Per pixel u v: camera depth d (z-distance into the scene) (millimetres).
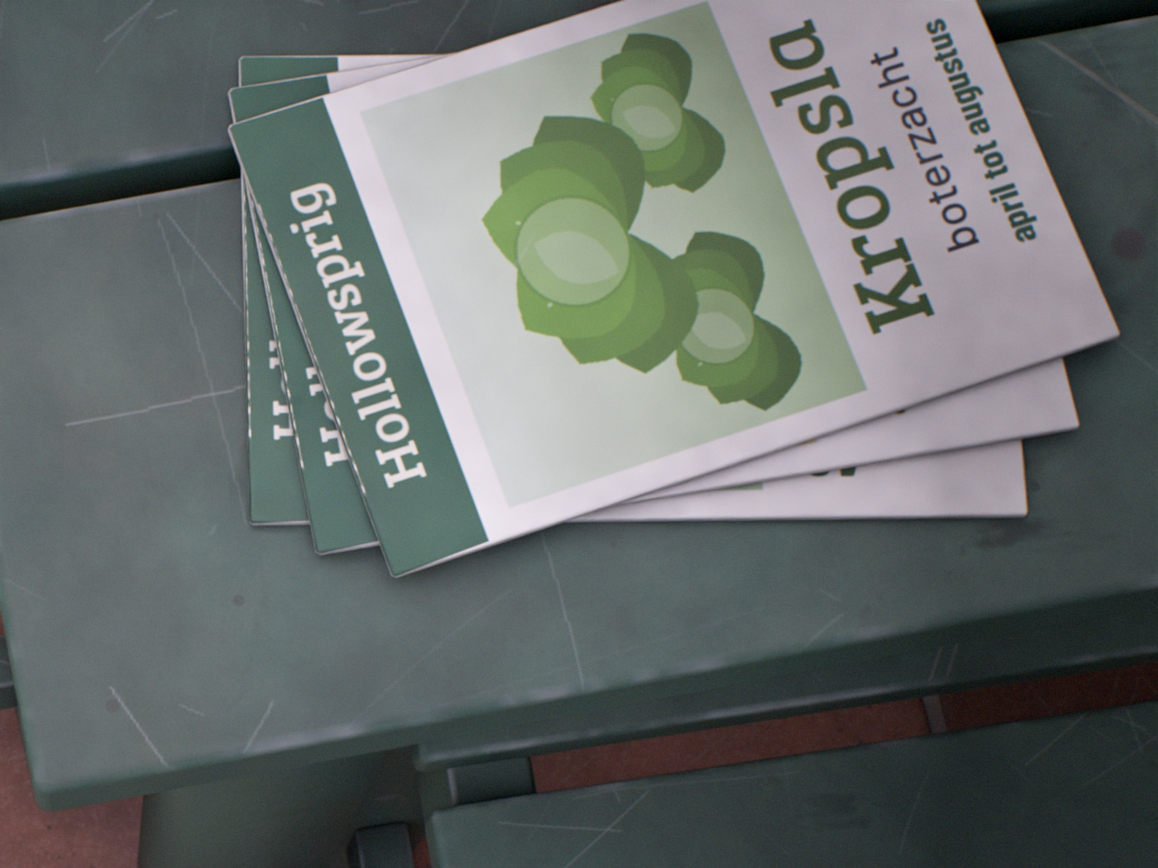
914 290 461
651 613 456
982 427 458
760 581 457
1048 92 475
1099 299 461
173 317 467
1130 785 744
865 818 742
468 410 457
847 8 472
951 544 458
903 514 457
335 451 457
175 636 455
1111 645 752
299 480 458
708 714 749
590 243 463
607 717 748
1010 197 465
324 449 457
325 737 452
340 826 849
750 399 457
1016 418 459
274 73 474
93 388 464
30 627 455
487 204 465
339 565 457
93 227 470
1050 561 457
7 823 1188
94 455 461
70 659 454
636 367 458
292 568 457
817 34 471
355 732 452
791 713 758
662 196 465
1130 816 742
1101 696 1200
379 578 457
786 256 463
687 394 457
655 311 460
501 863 739
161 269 468
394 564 451
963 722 1197
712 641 455
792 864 739
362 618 455
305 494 456
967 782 744
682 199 465
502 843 741
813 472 457
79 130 474
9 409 463
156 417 463
